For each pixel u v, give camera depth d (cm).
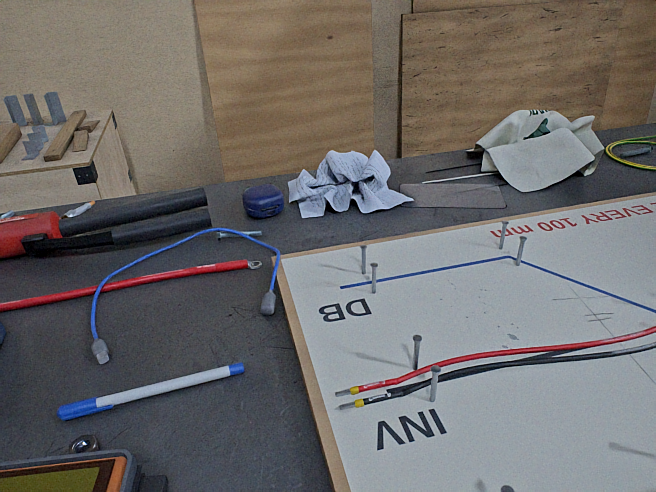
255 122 238.0
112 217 62.2
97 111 208.1
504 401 36.8
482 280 49.5
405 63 239.0
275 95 234.6
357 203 66.0
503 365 39.3
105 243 58.1
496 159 72.5
